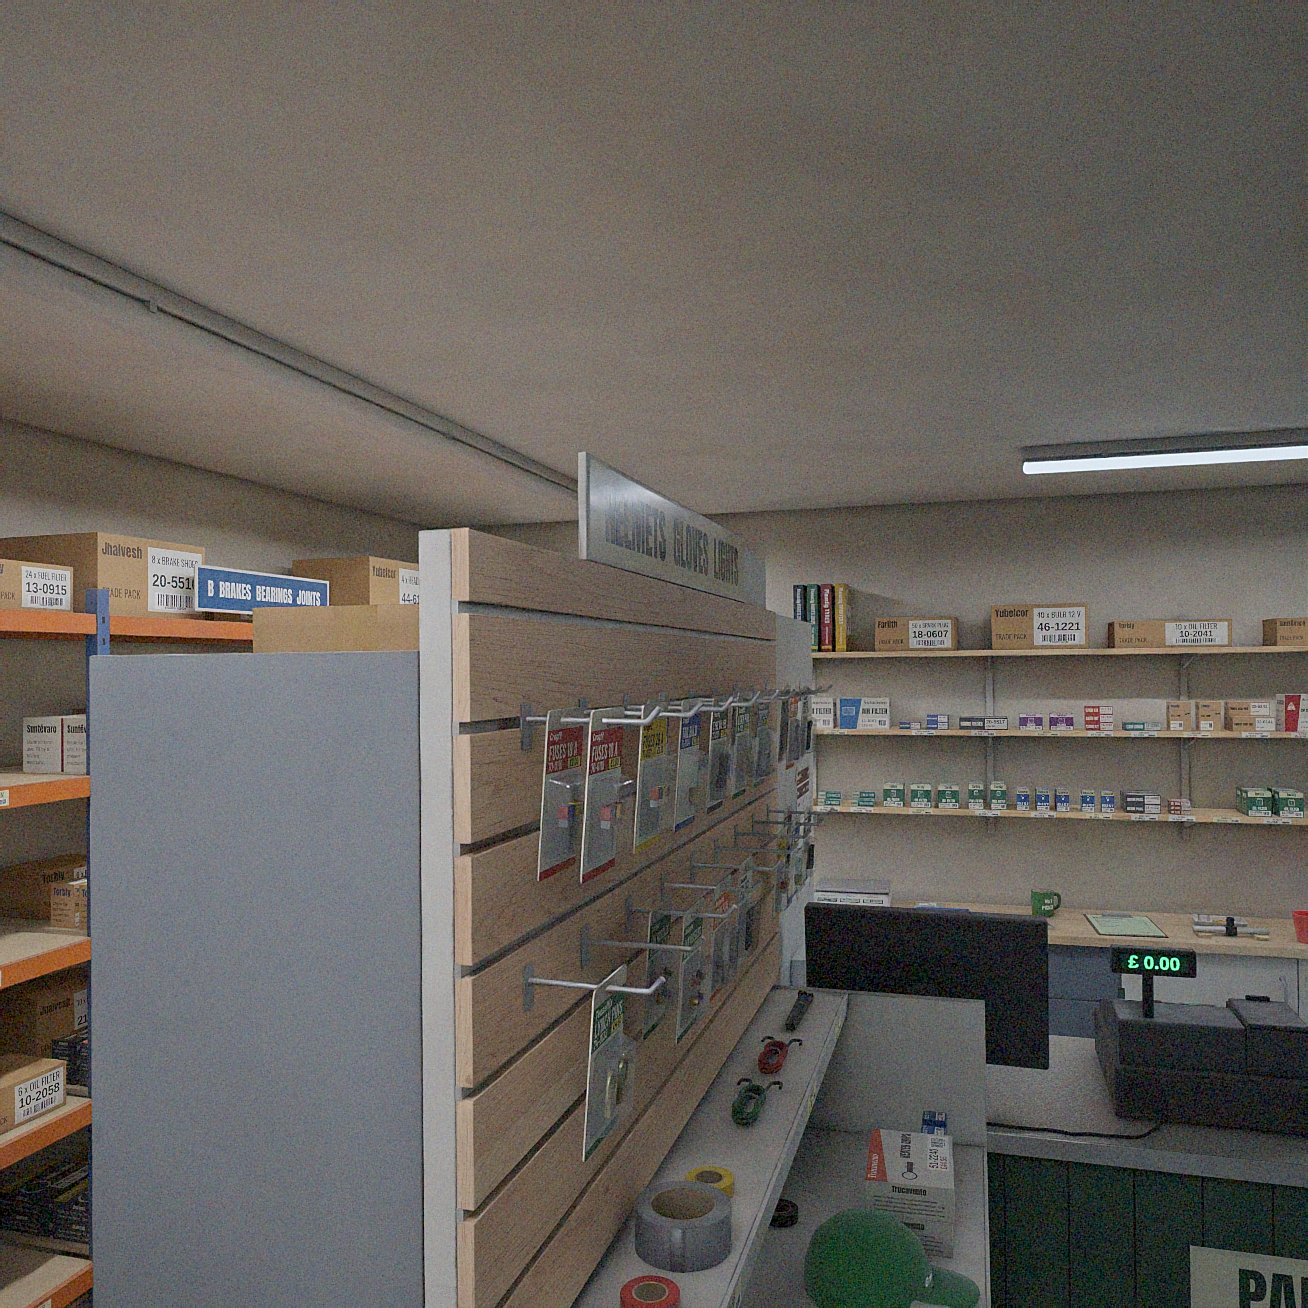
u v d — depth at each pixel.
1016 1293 2.145
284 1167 0.930
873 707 4.167
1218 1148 2.044
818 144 1.350
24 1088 2.326
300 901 0.927
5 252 1.536
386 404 2.521
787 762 1.943
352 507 4.296
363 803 0.910
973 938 2.228
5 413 2.697
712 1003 1.676
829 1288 1.568
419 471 3.535
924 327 2.084
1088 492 4.102
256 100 1.233
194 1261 0.956
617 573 1.253
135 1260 0.974
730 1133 1.531
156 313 1.820
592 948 1.157
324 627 1.097
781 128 1.309
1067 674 4.175
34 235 1.577
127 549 2.630
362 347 2.177
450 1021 0.886
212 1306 0.950
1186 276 1.823
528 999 0.986
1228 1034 2.142
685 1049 1.519
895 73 1.190
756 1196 1.348
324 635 1.097
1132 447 3.146
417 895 0.896
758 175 1.434
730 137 1.330
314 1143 0.922
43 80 1.187
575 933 1.109
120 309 1.747
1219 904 4.021
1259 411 2.808
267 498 3.789
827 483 3.844
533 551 1.015
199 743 0.957
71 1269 2.426
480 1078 0.894
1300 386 2.557
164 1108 0.966
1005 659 4.240
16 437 2.796
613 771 0.991
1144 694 4.097
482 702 0.906
